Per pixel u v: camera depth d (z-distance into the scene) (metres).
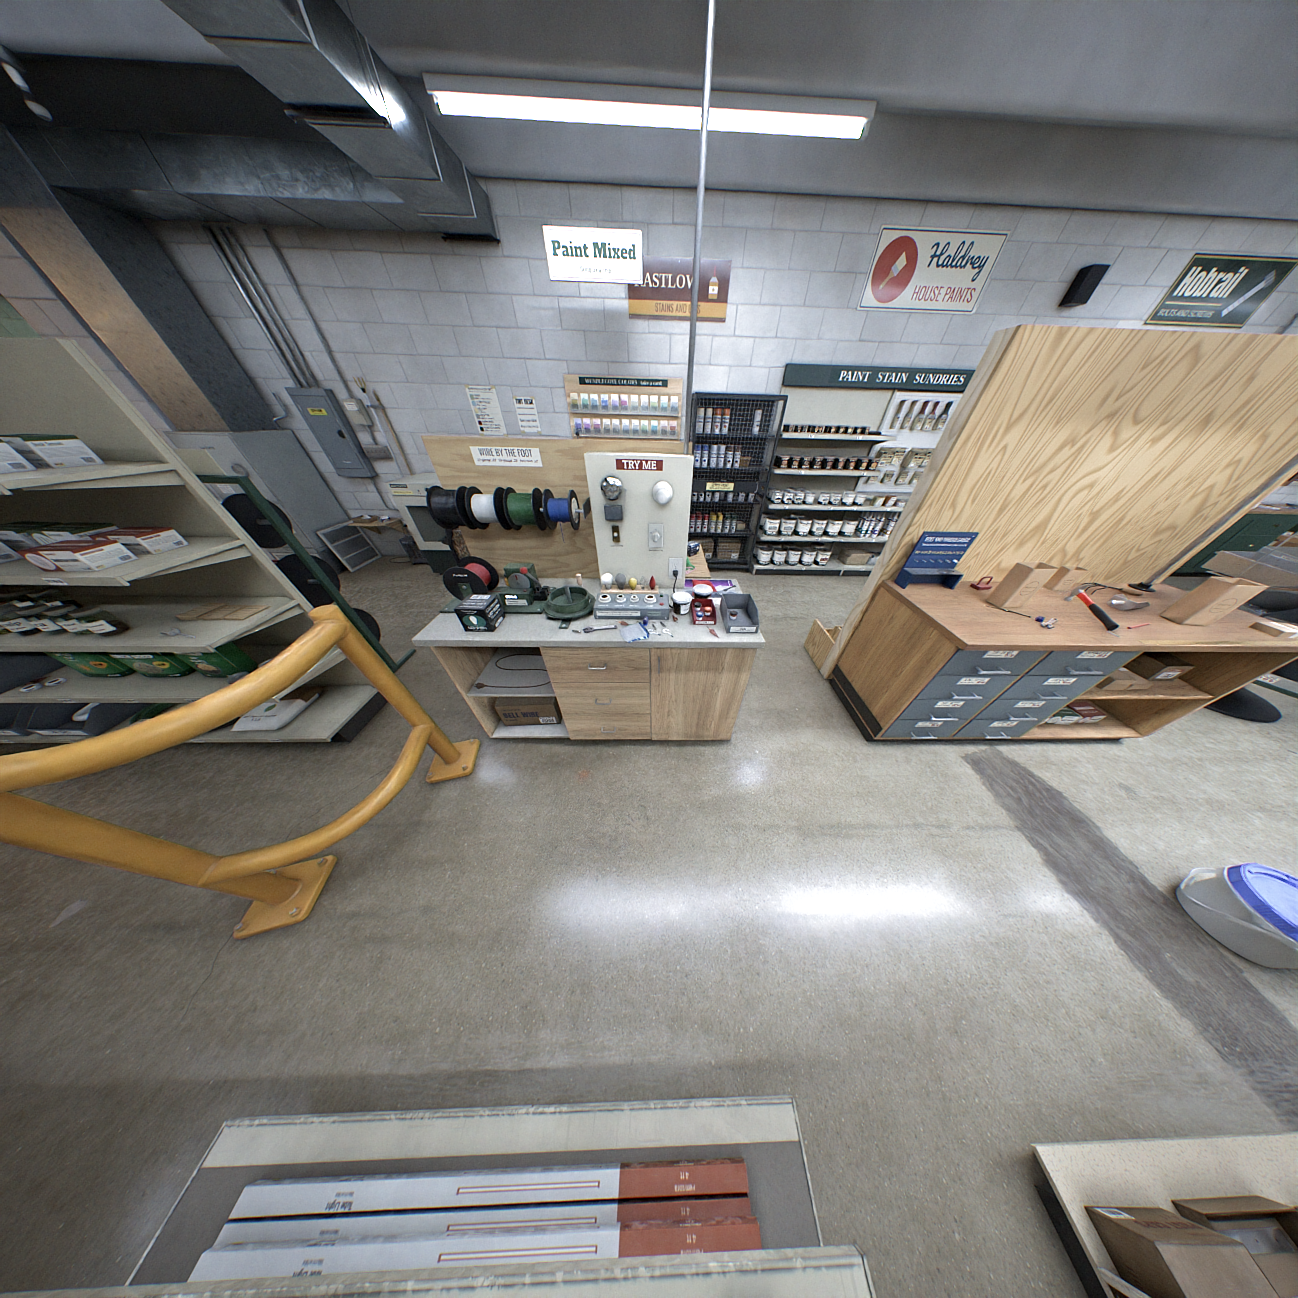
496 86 1.501
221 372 2.605
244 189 1.887
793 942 1.156
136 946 1.106
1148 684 1.610
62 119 1.925
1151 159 2.091
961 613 1.448
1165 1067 0.951
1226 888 1.174
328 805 1.509
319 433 3.040
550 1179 0.701
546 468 1.304
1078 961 1.133
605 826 1.462
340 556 3.473
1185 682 1.685
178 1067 0.909
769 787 1.635
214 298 2.507
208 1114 0.850
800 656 2.531
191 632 1.283
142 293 2.204
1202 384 1.191
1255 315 2.688
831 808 1.555
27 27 1.370
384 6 1.351
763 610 3.111
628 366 2.828
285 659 0.875
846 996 1.051
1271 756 1.865
